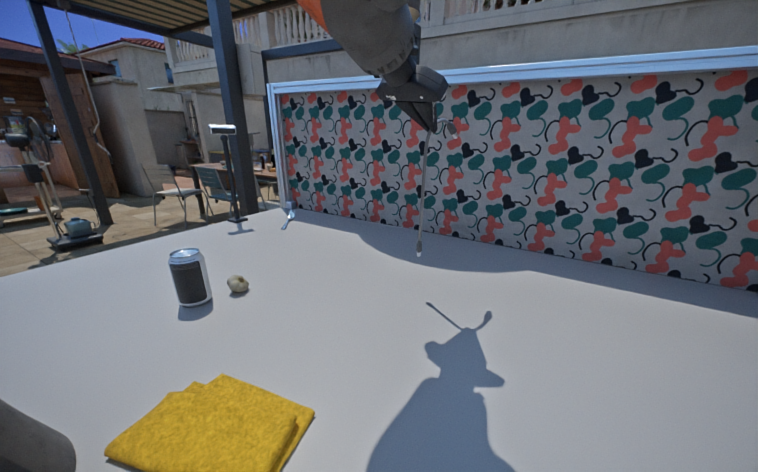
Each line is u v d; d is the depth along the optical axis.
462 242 1.080
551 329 0.603
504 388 0.459
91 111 4.936
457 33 5.009
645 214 0.832
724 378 0.489
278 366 0.490
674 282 0.816
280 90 1.277
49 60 3.300
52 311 0.620
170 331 0.568
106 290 0.704
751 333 0.606
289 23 6.739
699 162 0.748
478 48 4.933
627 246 0.876
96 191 3.856
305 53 4.952
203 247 0.975
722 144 0.719
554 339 0.573
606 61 0.746
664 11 3.777
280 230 1.160
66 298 0.668
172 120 9.456
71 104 3.510
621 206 0.853
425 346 0.545
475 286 0.767
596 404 0.435
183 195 3.902
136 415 0.401
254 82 1.994
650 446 0.377
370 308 0.659
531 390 0.456
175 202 5.330
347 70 6.259
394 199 1.212
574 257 0.953
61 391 0.434
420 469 0.345
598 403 0.437
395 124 1.111
